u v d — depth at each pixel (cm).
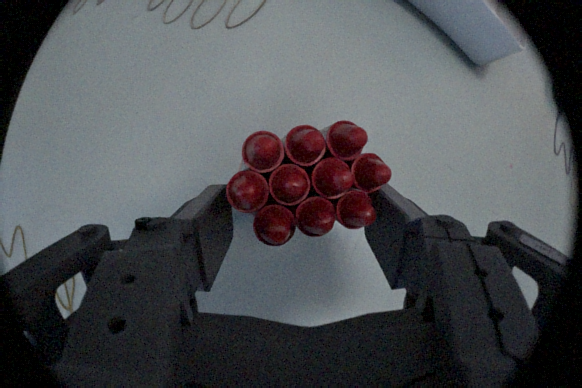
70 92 15.0
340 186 7.3
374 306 18.9
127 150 16.1
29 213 15.4
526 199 20.1
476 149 18.7
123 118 15.9
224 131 16.7
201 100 16.4
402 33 17.2
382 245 8.0
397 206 7.1
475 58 16.9
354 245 18.2
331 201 9.4
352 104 17.3
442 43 17.6
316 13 16.4
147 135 16.2
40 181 15.3
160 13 15.3
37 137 14.9
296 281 18.1
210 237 7.5
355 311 18.8
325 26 16.6
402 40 17.2
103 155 16.0
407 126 17.8
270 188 8.5
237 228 17.4
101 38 14.8
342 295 18.5
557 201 21.2
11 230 15.1
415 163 18.2
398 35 17.2
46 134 15.1
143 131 16.2
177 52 15.8
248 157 8.0
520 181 19.7
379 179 7.5
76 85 15.0
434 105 17.9
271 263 17.8
